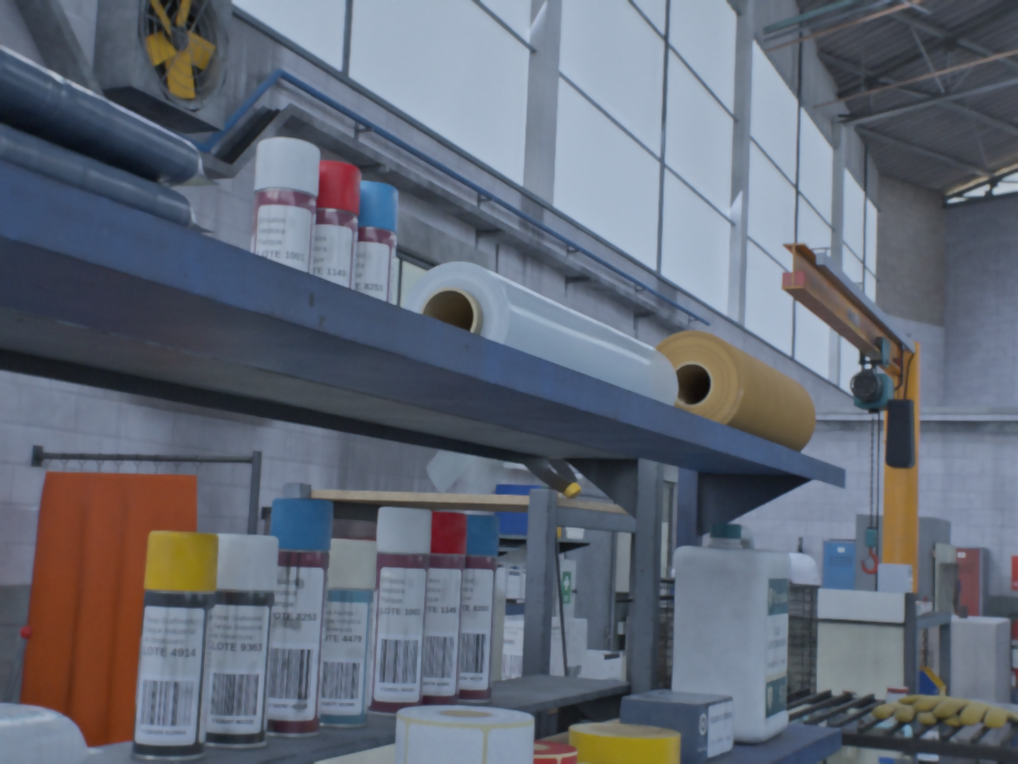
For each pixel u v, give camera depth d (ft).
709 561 6.110
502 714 3.828
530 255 30.576
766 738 6.031
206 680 4.149
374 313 2.651
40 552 16.858
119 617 16.229
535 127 31.661
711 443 4.738
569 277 33.136
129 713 16.078
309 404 5.125
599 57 36.268
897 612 14.338
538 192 31.444
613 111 37.221
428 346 2.852
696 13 44.249
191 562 4.118
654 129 40.373
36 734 3.416
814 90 60.192
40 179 1.848
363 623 4.992
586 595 34.071
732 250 47.484
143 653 4.113
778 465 5.615
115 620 16.307
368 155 23.285
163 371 4.285
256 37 21.398
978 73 64.432
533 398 3.957
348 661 4.949
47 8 16.577
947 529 28.323
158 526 16.277
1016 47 62.301
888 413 20.222
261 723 4.404
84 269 2.301
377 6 25.686
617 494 7.299
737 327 47.004
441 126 28.018
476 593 5.932
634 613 7.136
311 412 5.387
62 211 1.885
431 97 27.628
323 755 4.444
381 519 5.426
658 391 5.076
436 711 3.828
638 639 7.111
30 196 1.832
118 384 4.371
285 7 22.916
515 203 30.278
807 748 6.066
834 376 62.377
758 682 5.999
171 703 4.064
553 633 8.776
